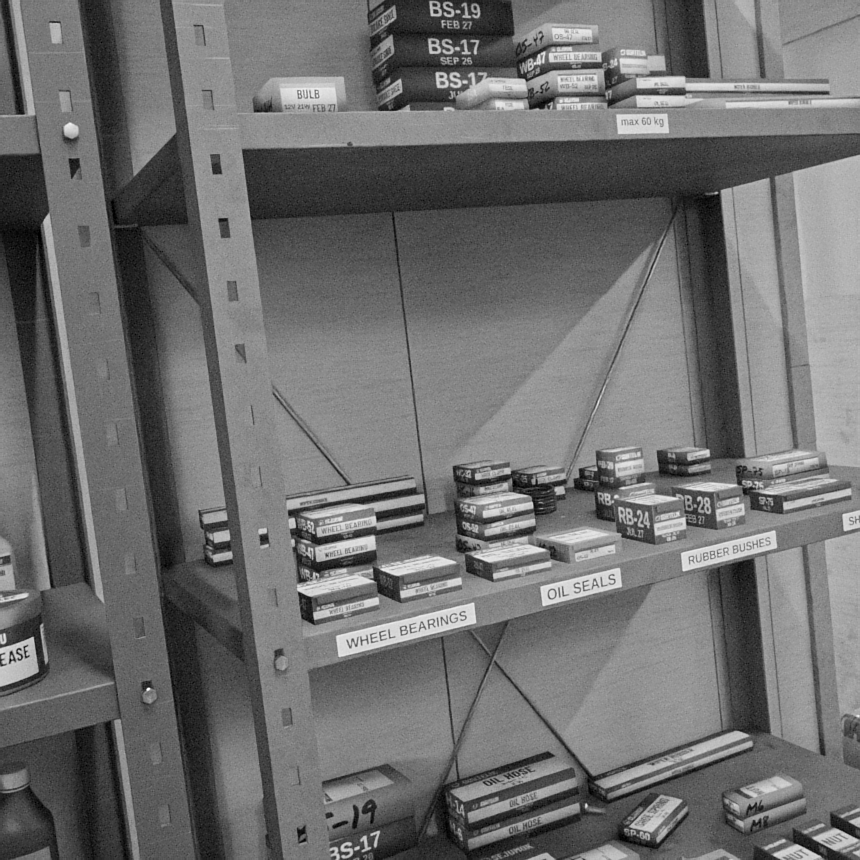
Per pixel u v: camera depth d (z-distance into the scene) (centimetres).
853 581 272.3
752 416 162.9
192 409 124.7
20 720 76.0
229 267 81.3
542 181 120.2
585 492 139.9
